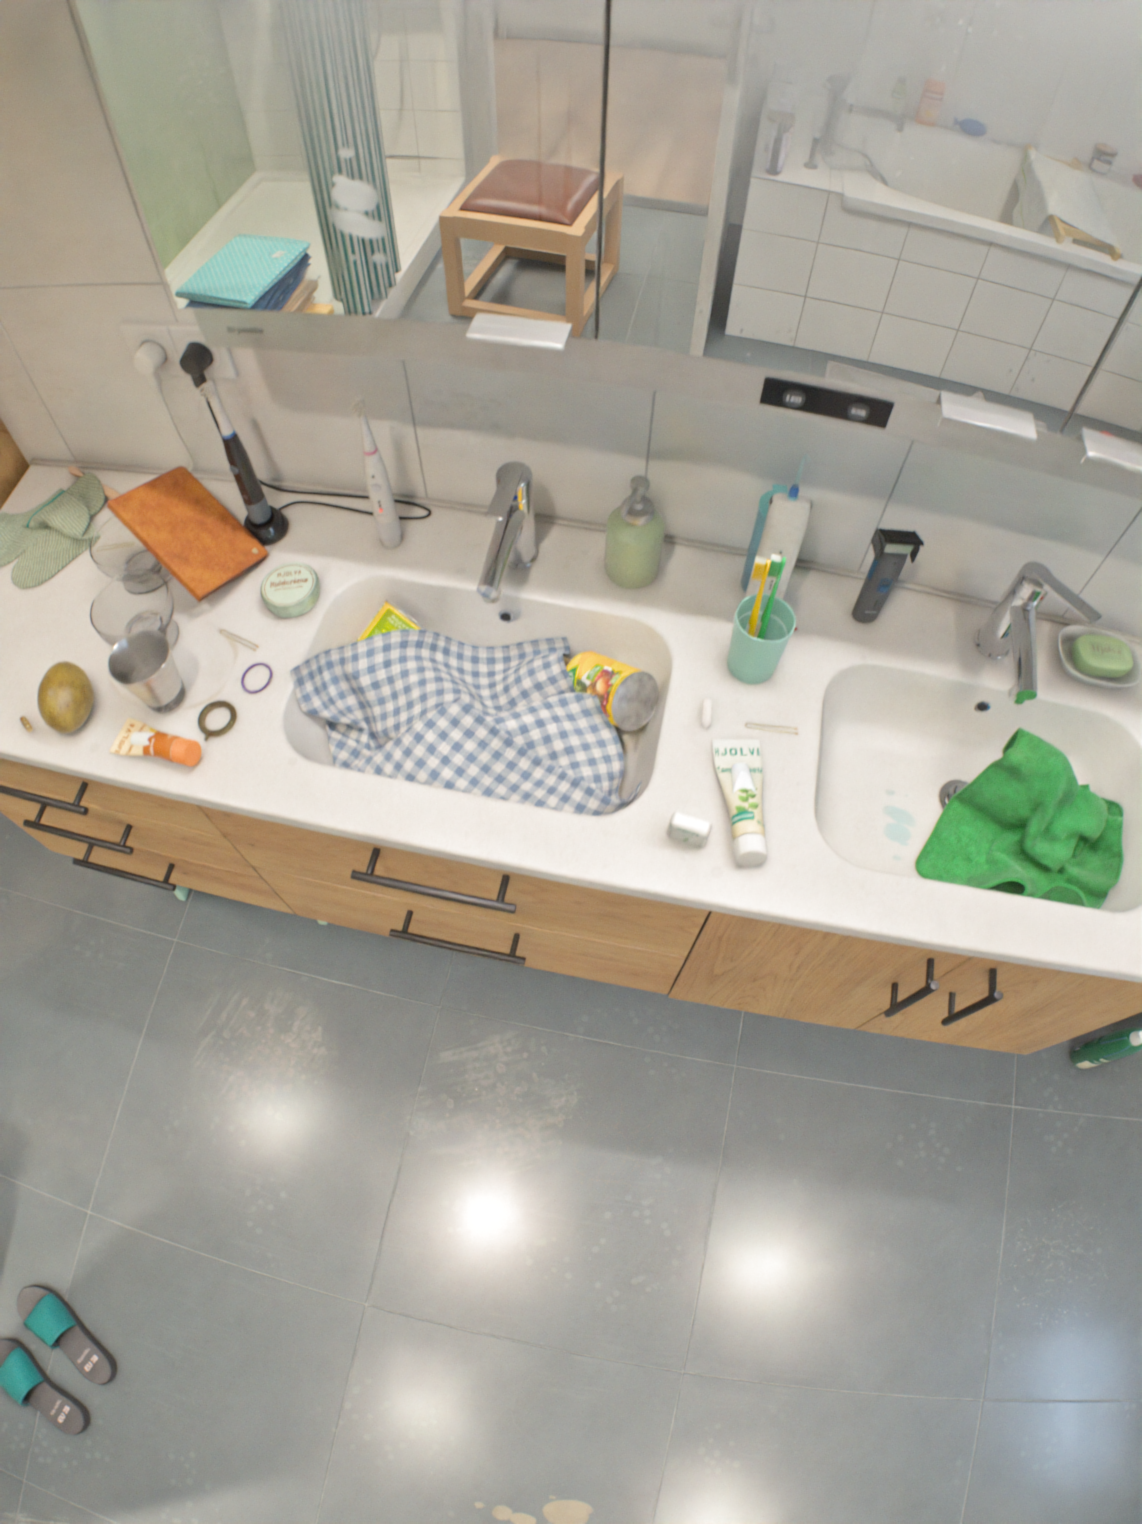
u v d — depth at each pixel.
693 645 1.085
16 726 1.011
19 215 0.818
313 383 1.022
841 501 1.039
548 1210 1.545
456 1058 1.672
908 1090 1.657
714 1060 1.683
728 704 1.048
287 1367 1.387
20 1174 1.510
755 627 0.994
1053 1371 1.390
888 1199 1.559
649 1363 1.418
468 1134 1.606
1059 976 0.985
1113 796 1.078
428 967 1.754
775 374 0.733
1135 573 1.014
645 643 1.121
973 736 1.138
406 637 1.103
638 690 1.065
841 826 1.102
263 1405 1.349
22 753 0.994
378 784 0.988
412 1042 1.683
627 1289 1.481
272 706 1.032
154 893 1.802
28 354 1.024
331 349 0.795
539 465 1.089
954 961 1.000
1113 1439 1.315
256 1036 1.674
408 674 1.100
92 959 1.728
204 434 1.133
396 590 1.141
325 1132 1.595
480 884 1.074
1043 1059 1.683
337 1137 1.592
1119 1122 1.617
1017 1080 1.663
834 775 1.131
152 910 1.784
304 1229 1.509
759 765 1.003
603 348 0.746
